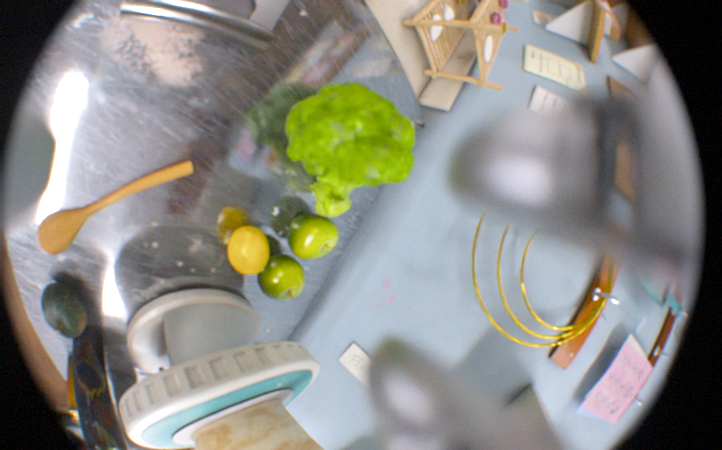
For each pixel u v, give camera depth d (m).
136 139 0.102
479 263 0.322
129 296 0.139
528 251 0.274
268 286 0.258
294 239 0.270
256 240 0.212
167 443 0.067
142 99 0.089
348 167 0.156
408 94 0.336
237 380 0.119
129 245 0.130
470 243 0.339
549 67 0.254
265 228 0.269
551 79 0.255
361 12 0.177
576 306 0.190
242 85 0.154
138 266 0.144
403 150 0.164
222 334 0.227
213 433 0.098
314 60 0.188
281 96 0.190
